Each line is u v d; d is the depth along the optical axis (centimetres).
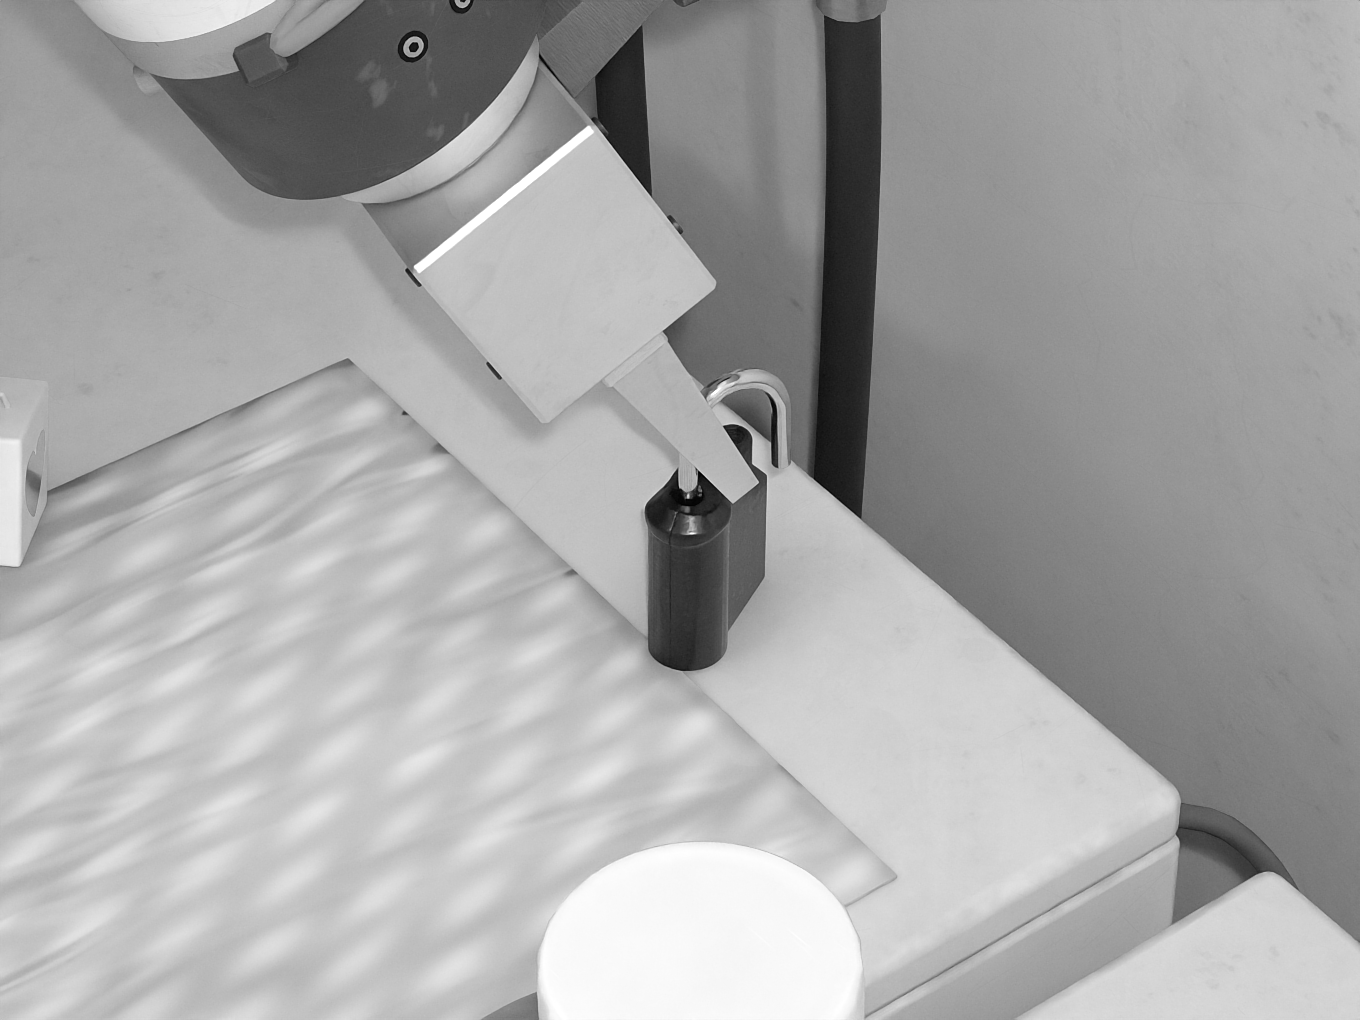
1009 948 102.1
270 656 108.4
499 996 97.8
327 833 102.7
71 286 123.2
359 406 117.6
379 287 122.8
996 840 102.1
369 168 88.6
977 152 128.9
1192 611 129.4
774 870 62.3
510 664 107.9
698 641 106.8
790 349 146.7
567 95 91.1
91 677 107.9
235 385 118.8
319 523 113.1
